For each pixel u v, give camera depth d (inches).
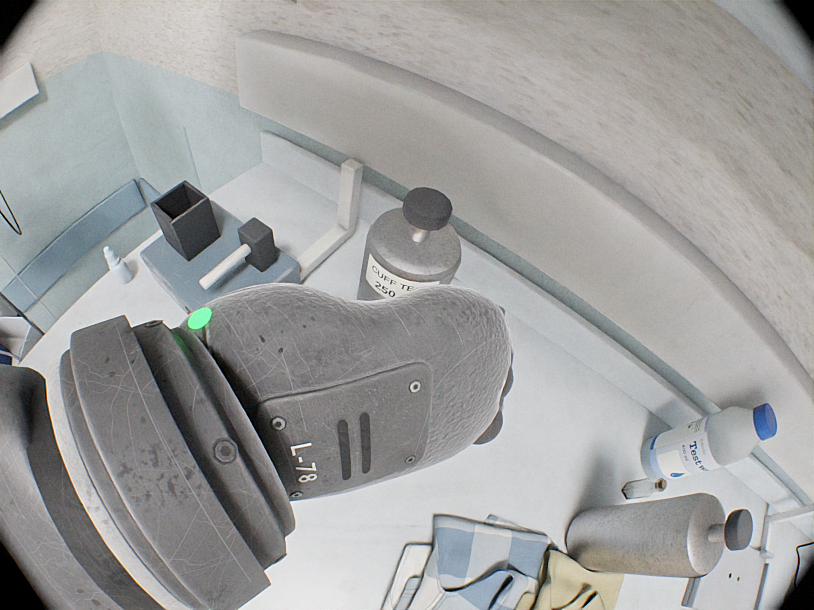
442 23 9.52
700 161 7.83
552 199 10.44
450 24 9.42
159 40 16.97
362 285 10.85
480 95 10.97
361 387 2.58
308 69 11.65
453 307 3.23
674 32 5.72
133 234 45.29
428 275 9.07
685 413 14.21
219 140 22.10
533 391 15.15
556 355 16.58
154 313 12.96
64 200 29.67
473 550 10.12
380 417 2.73
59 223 30.46
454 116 10.27
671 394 14.10
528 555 10.28
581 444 14.06
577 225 10.52
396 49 11.14
